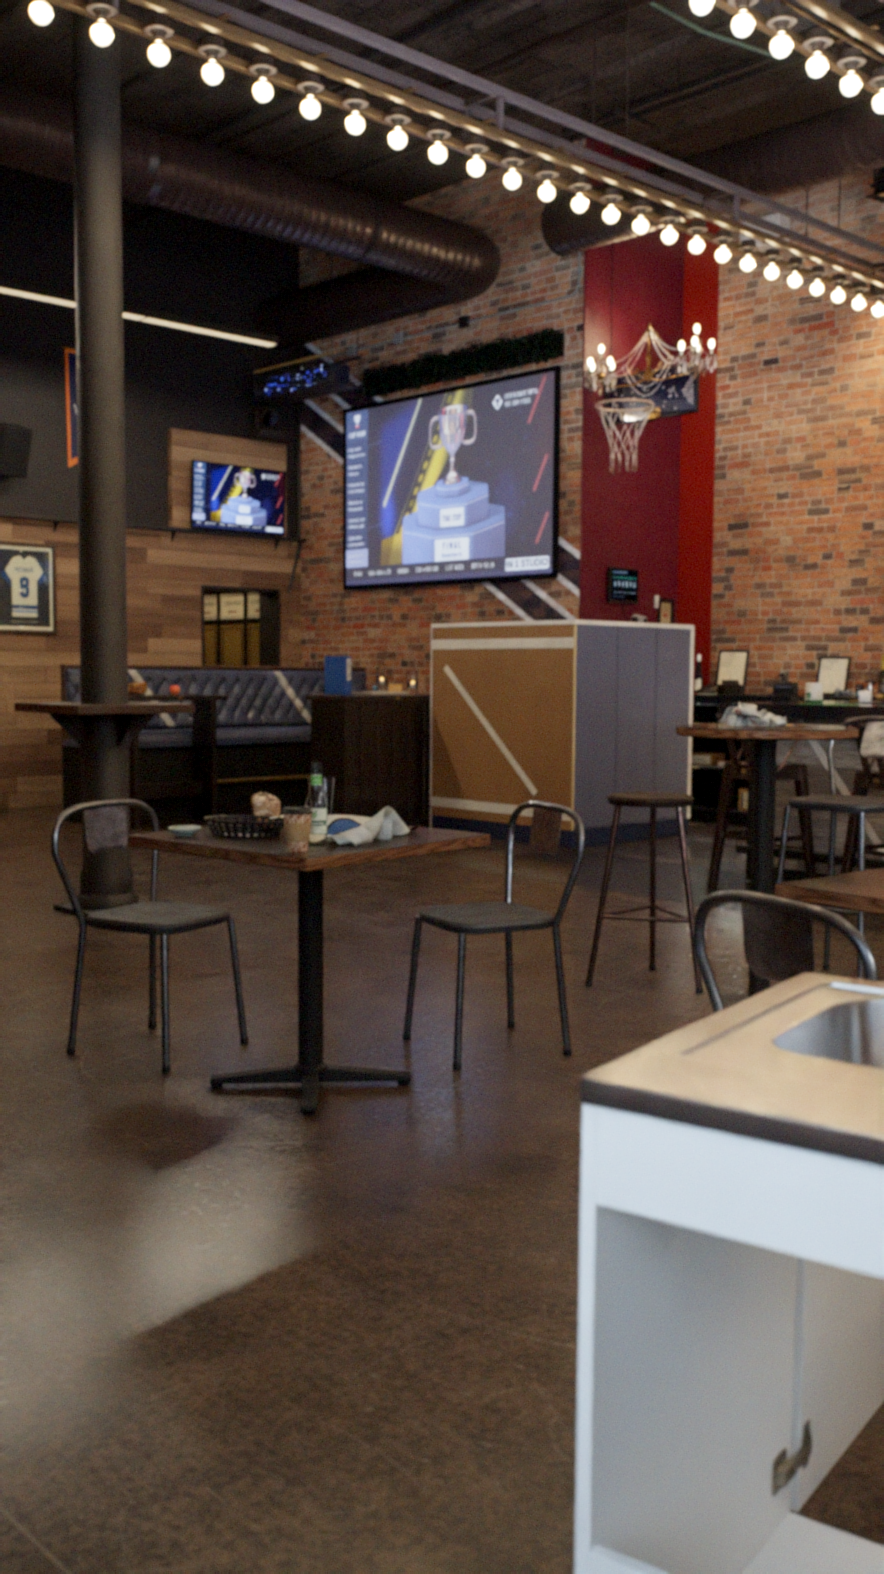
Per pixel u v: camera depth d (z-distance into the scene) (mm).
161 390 13176
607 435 11131
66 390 12491
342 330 13200
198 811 11512
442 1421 2321
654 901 5781
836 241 11261
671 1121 1309
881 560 11119
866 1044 1728
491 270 11641
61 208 12366
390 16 9310
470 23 9388
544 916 4527
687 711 10661
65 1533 2013
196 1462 2196
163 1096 4076
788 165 8981
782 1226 1261
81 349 6881
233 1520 2047
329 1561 1954
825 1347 1939
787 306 11618
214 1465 2188
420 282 12097
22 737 12418
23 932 6591
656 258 12067
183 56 9842
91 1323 2659
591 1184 1375
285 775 12347
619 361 11821
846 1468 2192
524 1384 2444
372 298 12573
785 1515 1859
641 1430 1487
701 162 9439
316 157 11879
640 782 10324
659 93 10515
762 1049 1490
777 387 11727
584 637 9787
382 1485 2137
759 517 11921
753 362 11885
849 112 8644
